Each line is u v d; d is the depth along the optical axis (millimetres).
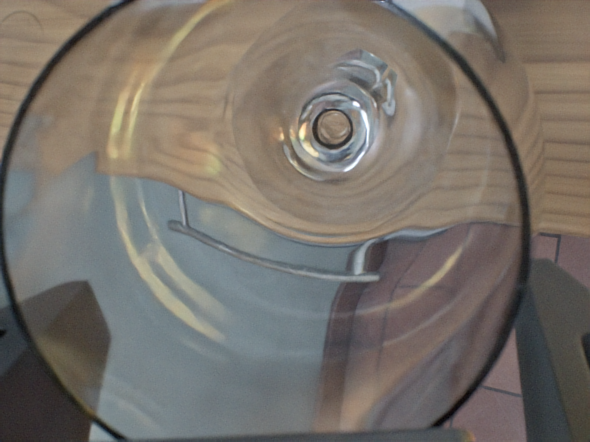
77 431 129
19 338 115
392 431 81
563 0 344
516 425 1229
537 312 123
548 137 343
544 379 120
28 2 541
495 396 1250
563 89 341
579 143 335
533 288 126
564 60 341
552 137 342
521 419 1226
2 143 545
